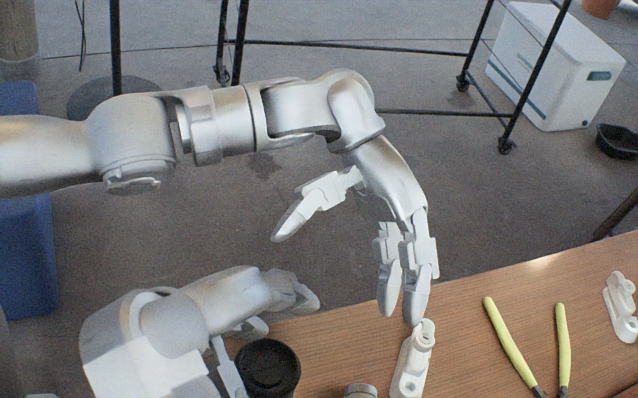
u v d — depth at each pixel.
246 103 0.460
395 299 0.544
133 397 0.286
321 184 0.491
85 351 0.299
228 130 0.457
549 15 2.717
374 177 0.487
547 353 0.588
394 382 0.525
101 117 0.427
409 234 0.510
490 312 0.606
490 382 0.550
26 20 2.065
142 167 0.423
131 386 0.287
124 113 0.425
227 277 0.382
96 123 0.430
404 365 0.534
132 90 2.247
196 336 0.332
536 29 2.560
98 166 0.428
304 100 0.472
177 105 0.458
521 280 0.660
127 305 0.302
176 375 0.303
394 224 0.544
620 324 0.622
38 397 0.659
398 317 0.590
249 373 0.430
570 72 2.437
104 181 0.433
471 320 0.604
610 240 0.746
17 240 1.256
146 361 0.289
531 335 0.603
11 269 1.315
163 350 0.302
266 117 0.477
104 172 0.426
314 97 0.479
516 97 2.795
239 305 0.378
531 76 2.185
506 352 0.573
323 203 0.495
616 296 0.646
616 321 0.630
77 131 0.433
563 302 0.646
